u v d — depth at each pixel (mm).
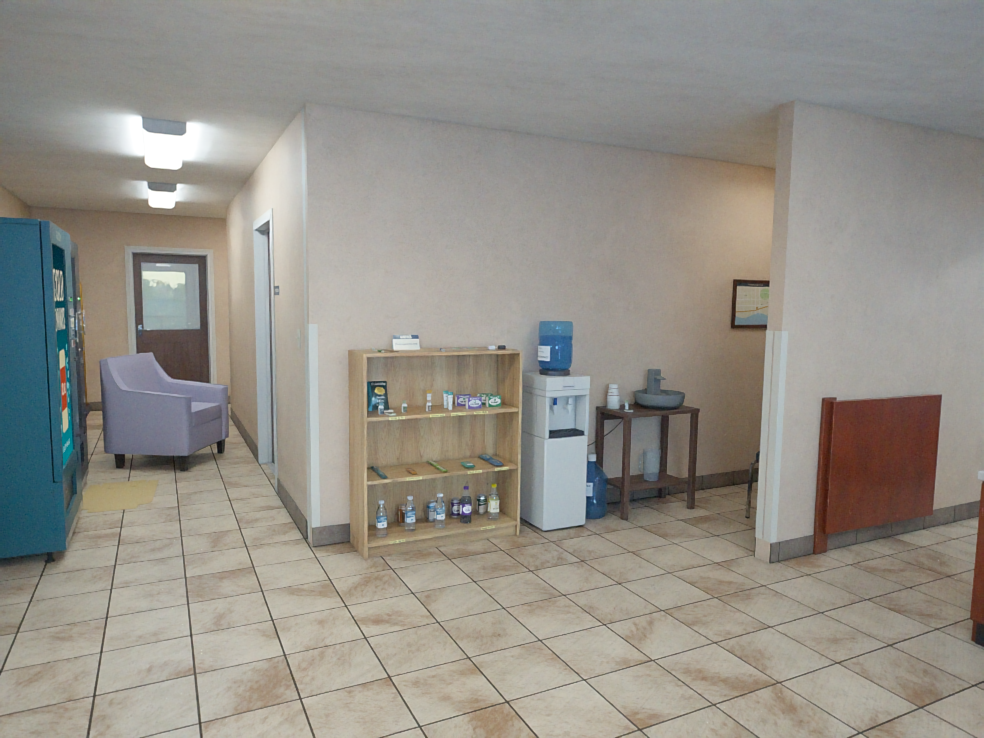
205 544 3943
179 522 4329
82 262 8330
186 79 3317
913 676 2629
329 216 3788
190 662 2661
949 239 4224
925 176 4059
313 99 3620
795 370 3714
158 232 8669
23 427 3500
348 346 3906
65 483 3693
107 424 5553
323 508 3931
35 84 3426
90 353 8460
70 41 2843
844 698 2475
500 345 4106
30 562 3643
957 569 3713
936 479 4407
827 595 3356
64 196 7230
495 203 4236
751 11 2468
